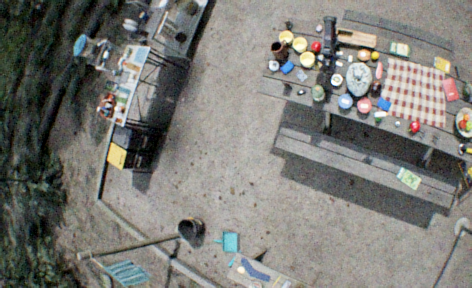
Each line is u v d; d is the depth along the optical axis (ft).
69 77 16.623
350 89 6.202
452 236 6.277
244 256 8.118
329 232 8.401
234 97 10.611
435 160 7.004
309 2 9.582
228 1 11.358
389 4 8.061
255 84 10.265
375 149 8.053
